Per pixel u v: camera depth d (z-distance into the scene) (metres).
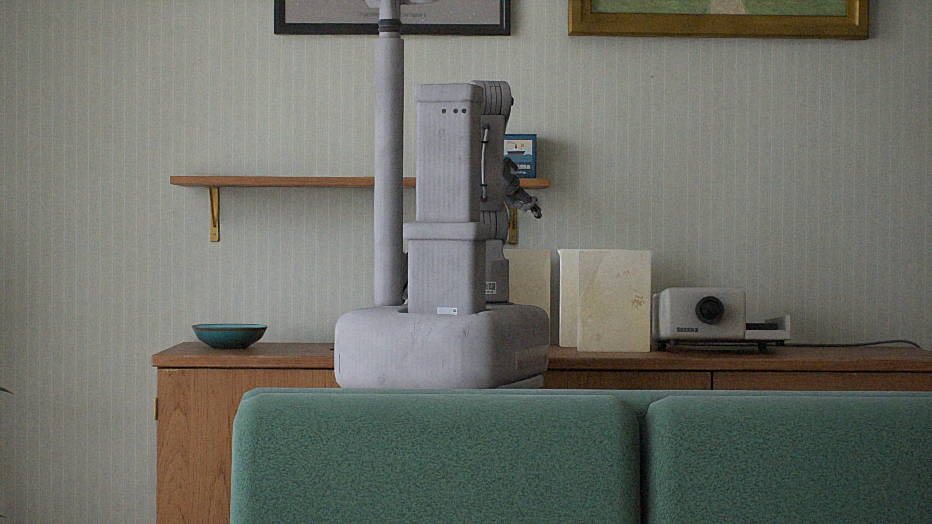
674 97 4.152
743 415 2.437
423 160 3.250
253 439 2.420
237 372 3.699
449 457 2.417
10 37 4.134
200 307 4.147
